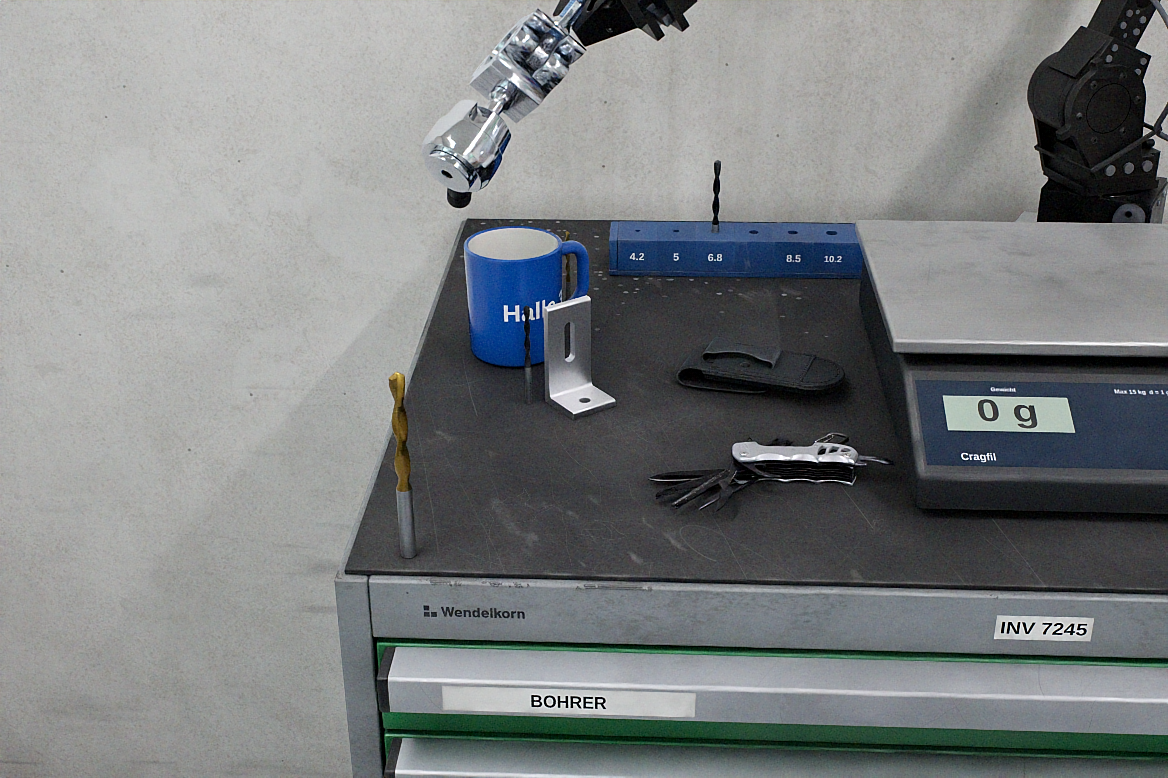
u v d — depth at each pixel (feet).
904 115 4.887
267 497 5.672
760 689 3.097
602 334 4.236
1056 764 3.247
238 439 5.568
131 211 5.189
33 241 5.260
